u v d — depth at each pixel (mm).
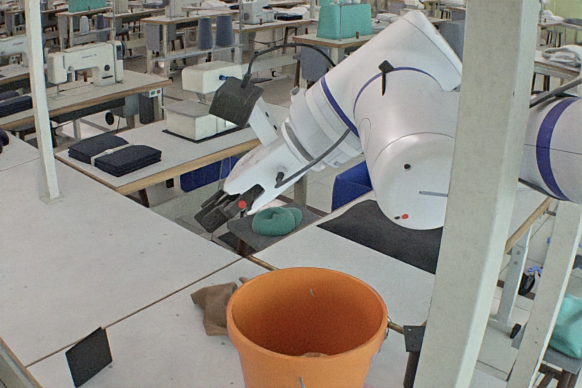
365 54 604
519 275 2272
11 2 11995
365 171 2985
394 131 488
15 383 2073
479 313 415
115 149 2294
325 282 1039
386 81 546
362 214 1821
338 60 5023
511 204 393
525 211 1880
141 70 7290
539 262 2980
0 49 3938
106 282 1476
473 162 370
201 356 1221
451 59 568
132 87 3395
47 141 1846
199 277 1512
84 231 1730
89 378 1128
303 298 1056
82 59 3268
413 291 1453
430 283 1486
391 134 489
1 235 1690
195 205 2982
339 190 2754
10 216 1814
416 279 1505
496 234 384
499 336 2406
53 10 8678
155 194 3768
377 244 1665
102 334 1143
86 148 2289
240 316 978
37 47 1702
